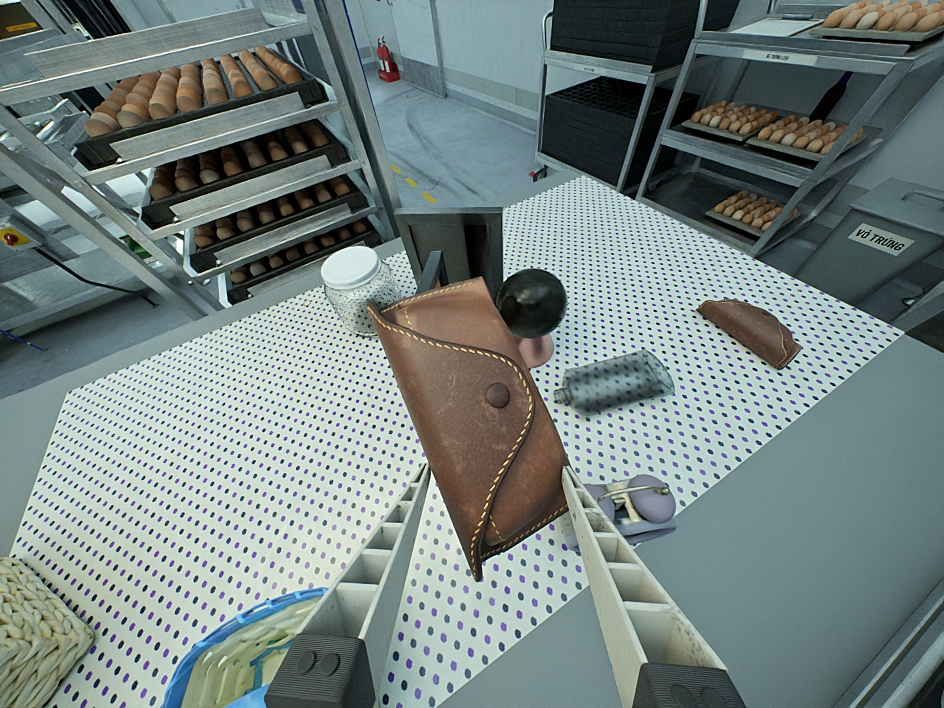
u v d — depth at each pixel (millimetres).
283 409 580
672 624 85
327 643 78
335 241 1038
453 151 3041
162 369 679
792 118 1335
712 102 1768
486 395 143
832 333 545
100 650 393
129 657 385
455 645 358
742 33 1122
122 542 469
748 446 450
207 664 314
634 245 750
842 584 352
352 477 488
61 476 548
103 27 3168
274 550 439
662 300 635
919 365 494
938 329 1062
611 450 468
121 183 3571
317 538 442
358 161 844
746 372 519
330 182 960
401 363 151
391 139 3437
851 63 954
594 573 106
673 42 1380
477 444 139
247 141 846
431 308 159
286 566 425
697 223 1564
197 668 306
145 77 891
